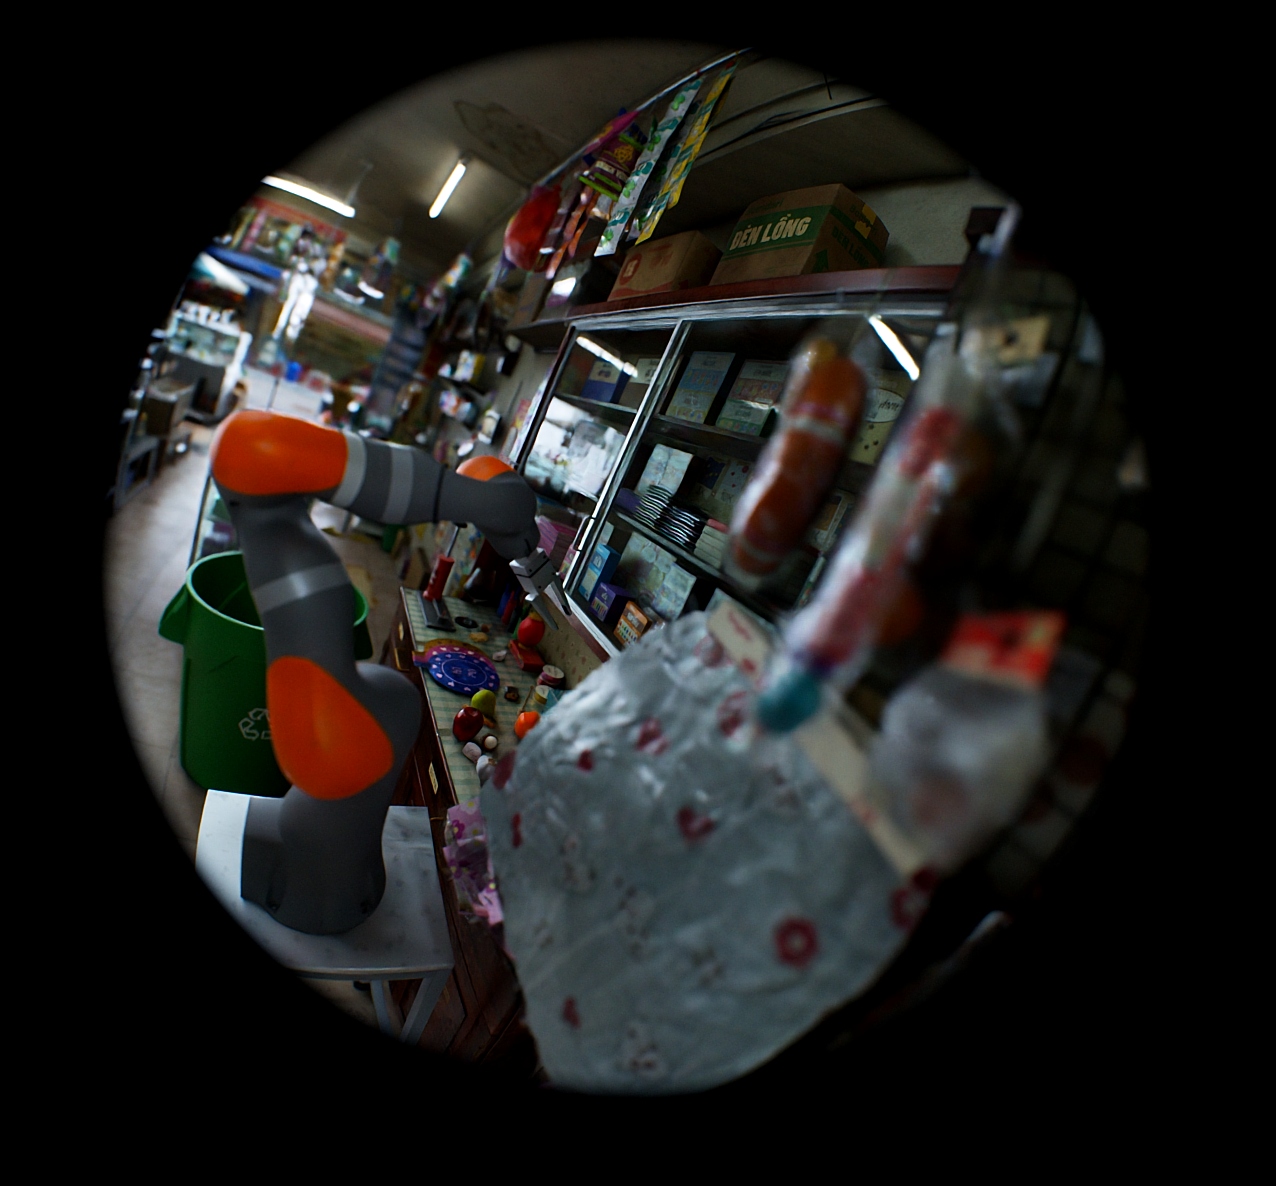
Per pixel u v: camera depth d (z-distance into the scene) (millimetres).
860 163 1046
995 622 294
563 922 487
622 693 601
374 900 727
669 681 574
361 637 1744
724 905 405
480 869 769
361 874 688
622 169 1230
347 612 645
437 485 756
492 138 2065
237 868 658
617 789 527
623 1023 395
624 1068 369
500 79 1556
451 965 706
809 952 347
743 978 359
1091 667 330
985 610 417
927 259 944
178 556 2655
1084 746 324
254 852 615
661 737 535
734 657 553
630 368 1684
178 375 5004
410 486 733
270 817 652
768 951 362
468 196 2870
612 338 1756
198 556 2051
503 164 2300
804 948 350
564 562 1530
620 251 2020
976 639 334
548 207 1767
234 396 5984
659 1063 353
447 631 1677
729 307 1041
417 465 744
